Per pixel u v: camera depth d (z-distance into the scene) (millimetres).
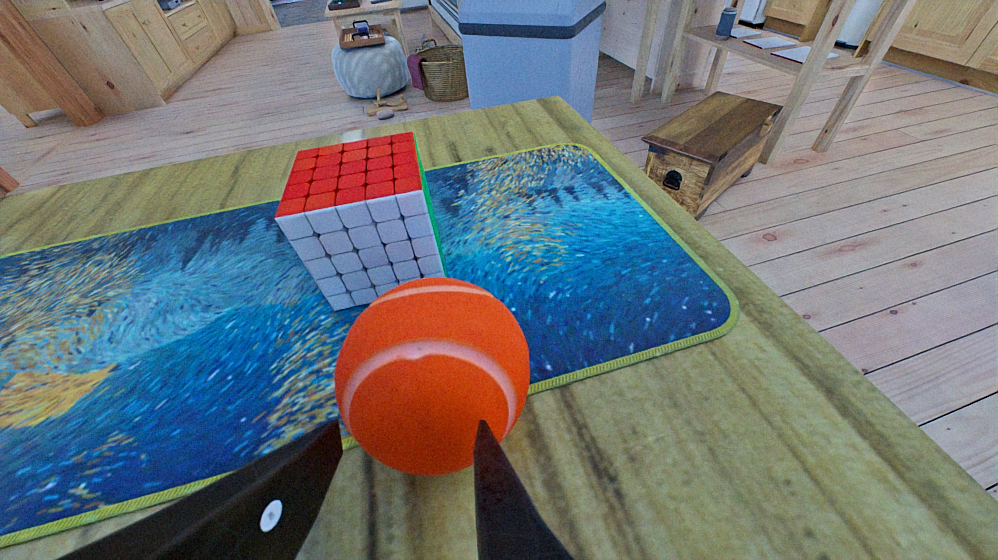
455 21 2645
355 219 153
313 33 4040
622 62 2386
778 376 151
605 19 2447
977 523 111
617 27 2342
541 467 132
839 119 1495
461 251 216
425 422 93
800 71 1323
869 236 1211
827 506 118
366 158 175
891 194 1364
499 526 53
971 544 108
